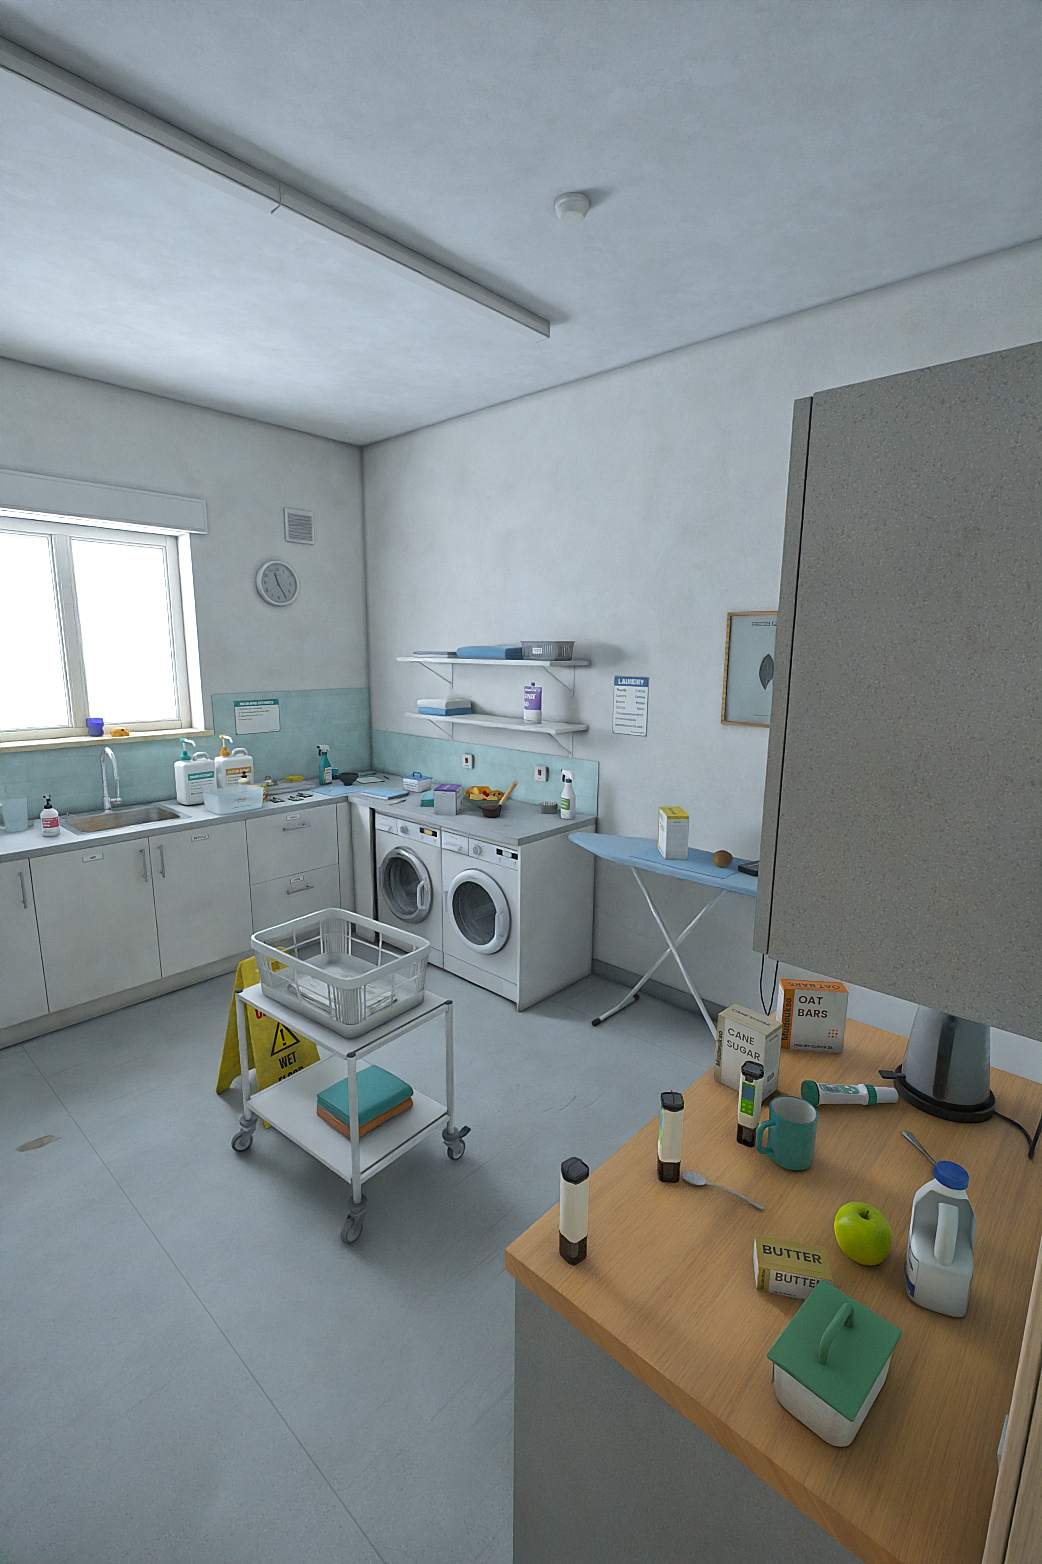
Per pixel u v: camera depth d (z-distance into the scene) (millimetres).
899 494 659
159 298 2733
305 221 2121
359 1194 2169
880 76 1638
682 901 3539
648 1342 930
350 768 5041
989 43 1544
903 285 2550
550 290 2648
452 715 4240
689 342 3087
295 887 4131
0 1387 1738
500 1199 2353
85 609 3870
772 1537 812
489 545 4096
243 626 4335
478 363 3340
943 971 690
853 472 683
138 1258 2111
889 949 721
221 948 3845
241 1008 2468
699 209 2148
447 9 1477
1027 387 585
